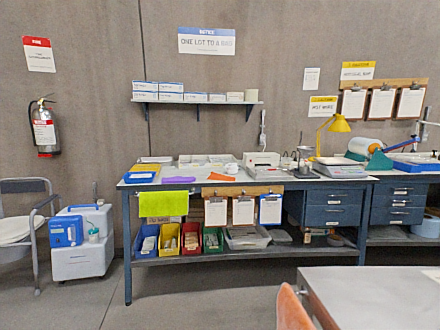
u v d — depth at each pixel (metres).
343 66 2.521
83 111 2.328
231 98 2.289
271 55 2.420
